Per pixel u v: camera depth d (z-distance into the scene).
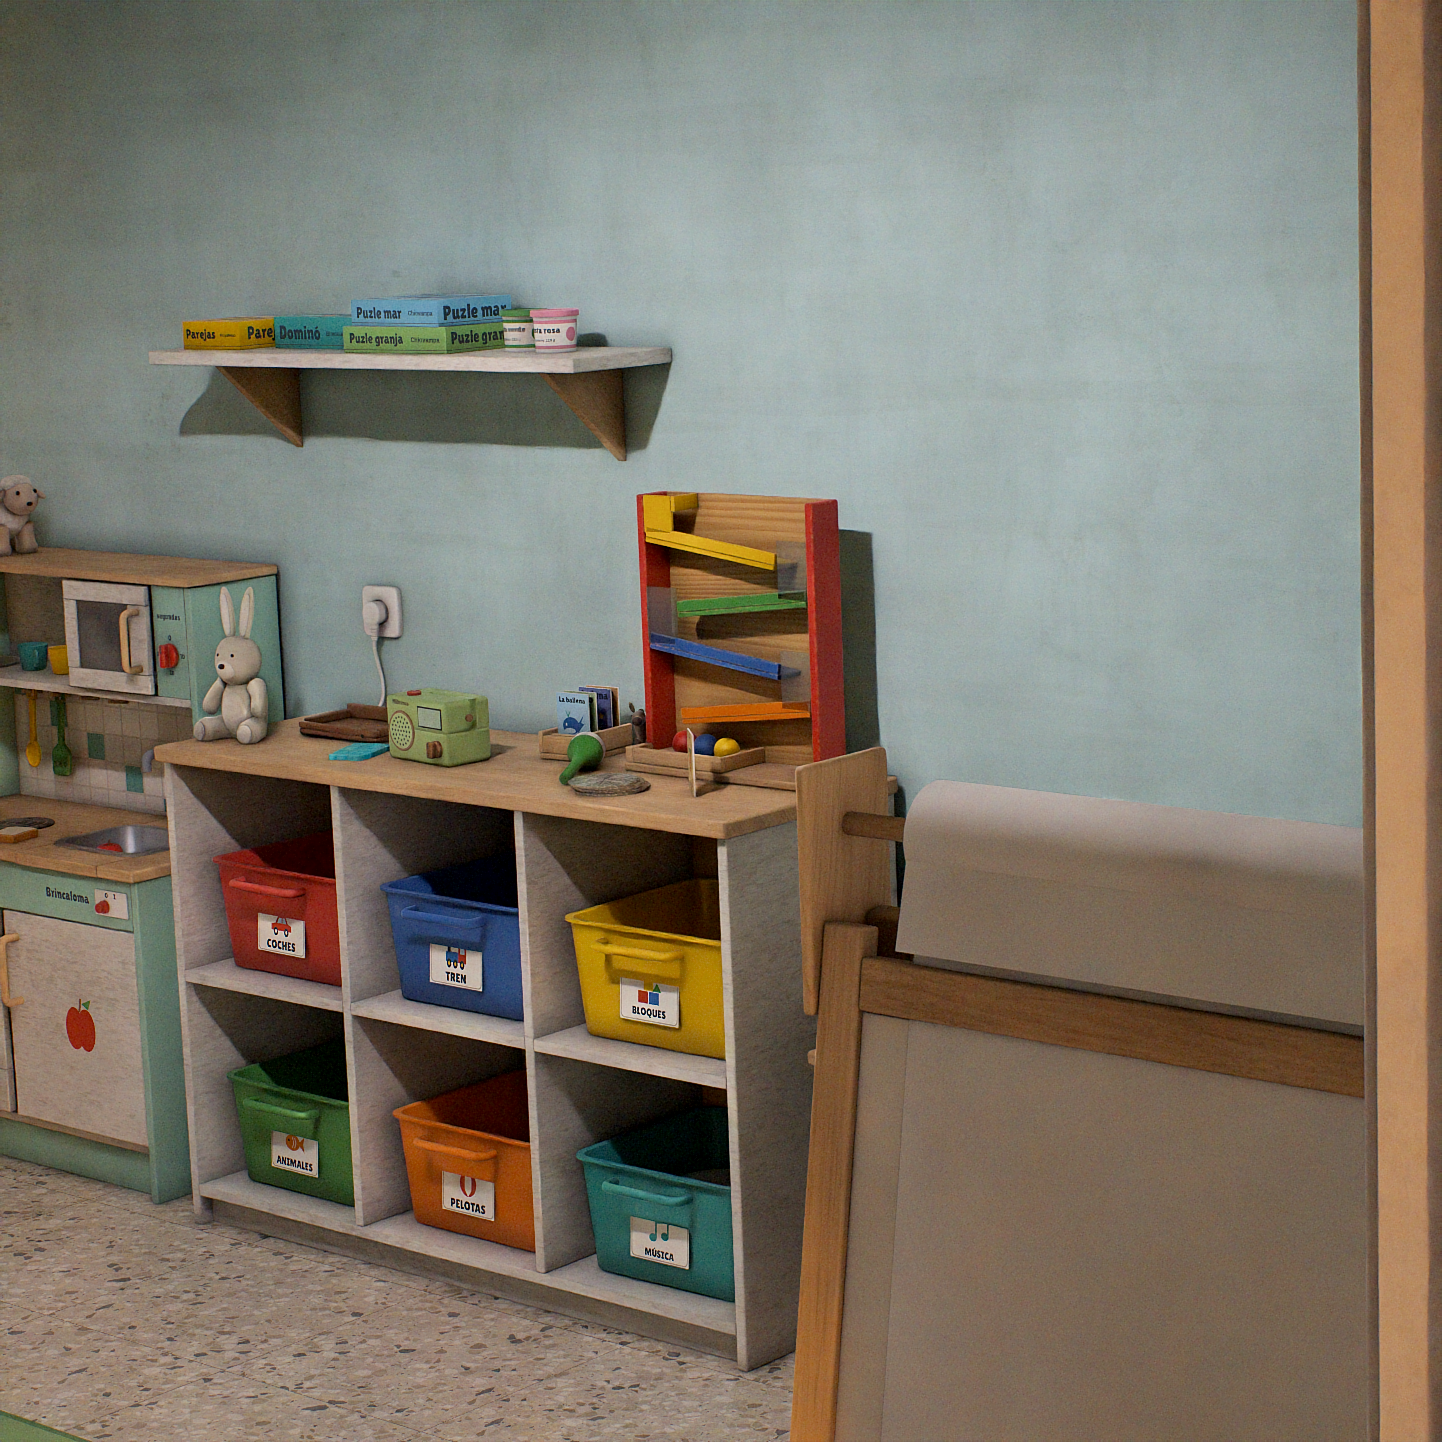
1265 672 4.447
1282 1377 2.054
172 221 5.732
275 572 5.662
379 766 5.095
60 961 5.662
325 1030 5.644
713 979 4.721
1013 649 4.710
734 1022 4.641
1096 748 4.643
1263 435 4.394
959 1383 2.211
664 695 5.007
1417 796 1.454
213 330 5.449
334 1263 5.259
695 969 4.739
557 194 5.144
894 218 4.733
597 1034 4.894
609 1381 4.711
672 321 5.031
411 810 5.217
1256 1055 2.061
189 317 5.741
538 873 4.883
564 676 5.289
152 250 5.777
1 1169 5.822
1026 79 4.552
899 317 4.753
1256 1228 2.066
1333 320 4.301
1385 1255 1.500
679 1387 4.678
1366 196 1.434
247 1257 5.304
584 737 4.976
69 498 6.026
